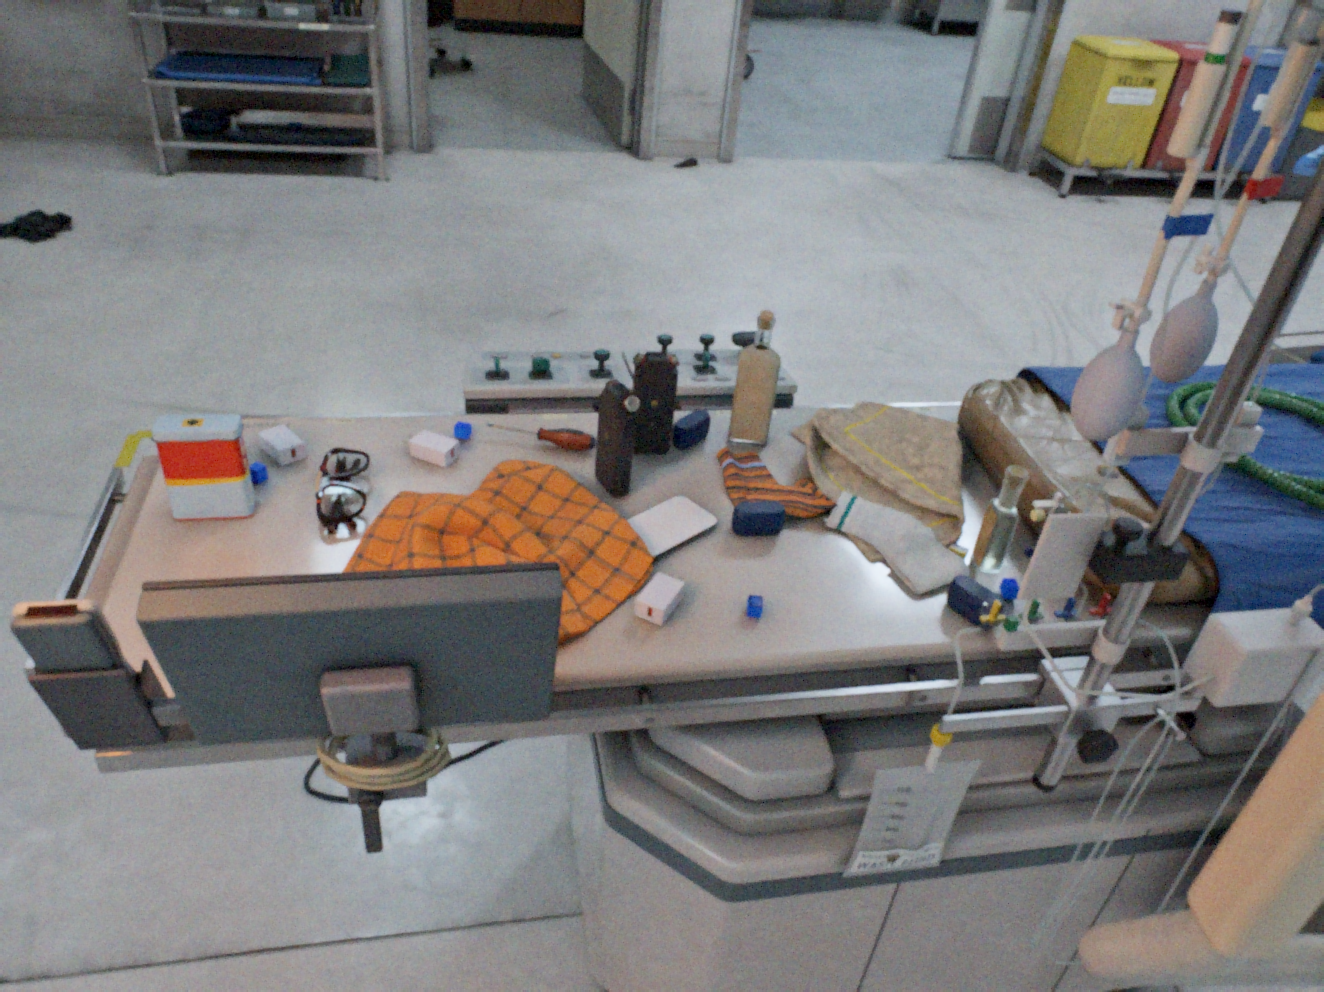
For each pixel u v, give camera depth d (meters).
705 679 1.021
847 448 1.309
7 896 1.576
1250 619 1.014
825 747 1.167
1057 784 1.112
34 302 3.163
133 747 0.891
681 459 1.312
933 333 3.570
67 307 3.156
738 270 3.877
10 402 2.696
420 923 1.600
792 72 6.704
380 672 0.767
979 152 5.381
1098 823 1.223
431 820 1.757
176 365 2.929
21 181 3.962
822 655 1.039
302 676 0.769
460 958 1.561
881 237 4.311
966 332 3.602
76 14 4.118
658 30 4.554
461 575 0.736
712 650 1.028
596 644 1.020
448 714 0.855
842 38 7.806
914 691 1.037
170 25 4.203
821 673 1.054
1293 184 5.239
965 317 3.708
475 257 3.754
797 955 1.262
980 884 1.242
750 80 6.415
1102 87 4.687
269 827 1.717
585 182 4.547
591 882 1.399
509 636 0.768
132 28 3.823
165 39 4.188
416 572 0.732
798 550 1.176
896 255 4.155
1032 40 5.008
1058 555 0.920
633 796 1.192
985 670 1.100
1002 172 5.258
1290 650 0.983
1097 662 1.004
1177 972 0.518
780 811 1.148
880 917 1.244
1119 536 0.902
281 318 3.223
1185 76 4.731
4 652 1.982
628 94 4.861
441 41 6.529
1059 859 1.237
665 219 4.256
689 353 1.565
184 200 3.953
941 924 1.283
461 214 4.094
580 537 1.116
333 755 0.867
